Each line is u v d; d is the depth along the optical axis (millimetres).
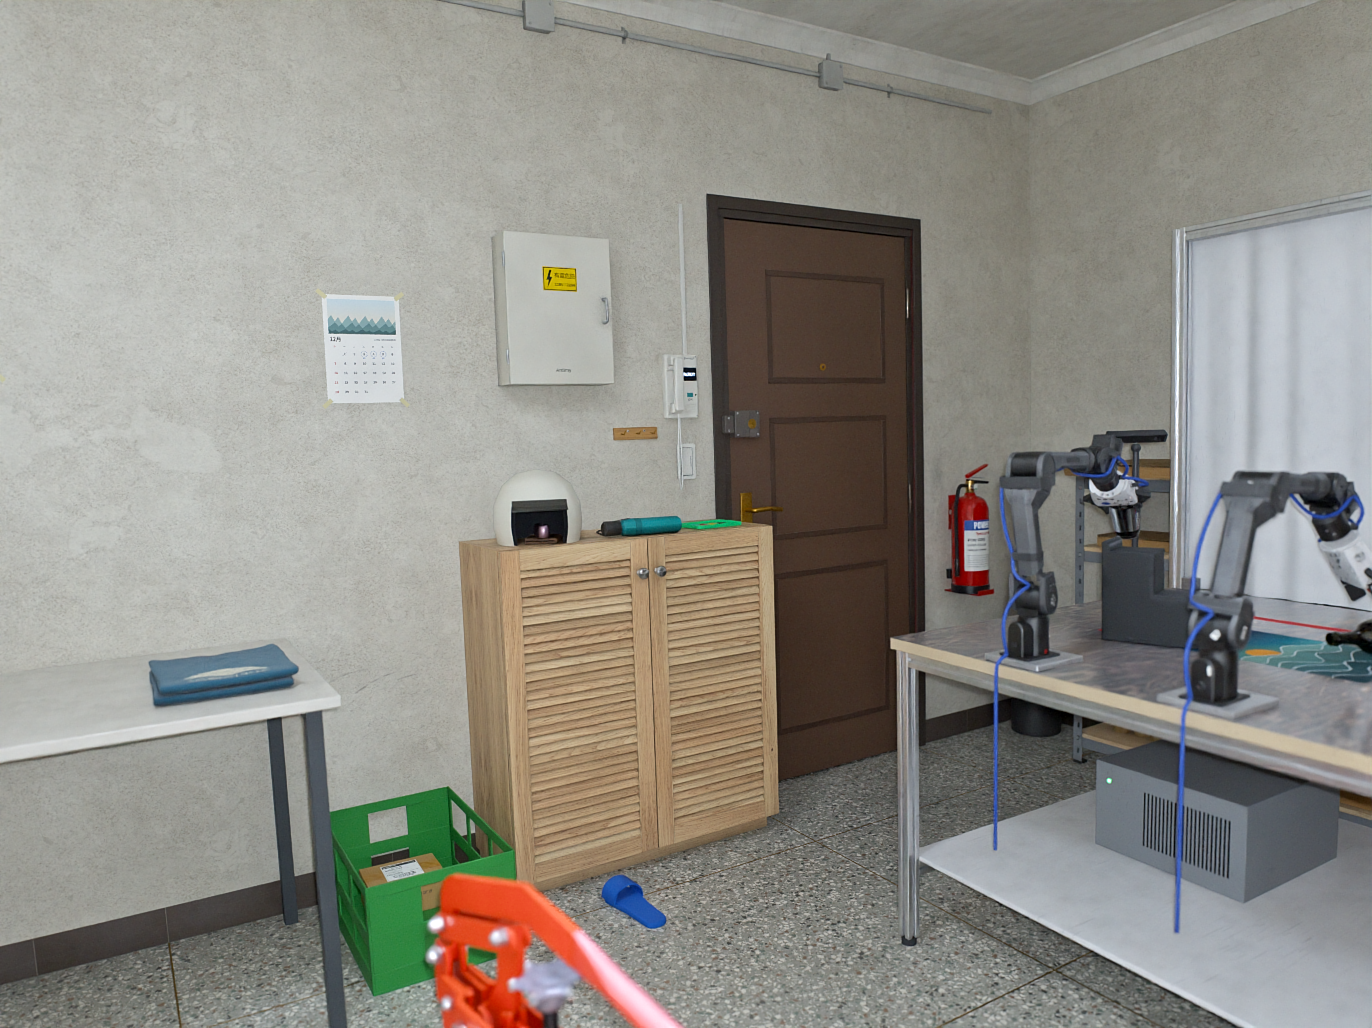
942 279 3803
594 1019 2129
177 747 2487
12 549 2272
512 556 2567
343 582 2682
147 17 2345
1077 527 3551
